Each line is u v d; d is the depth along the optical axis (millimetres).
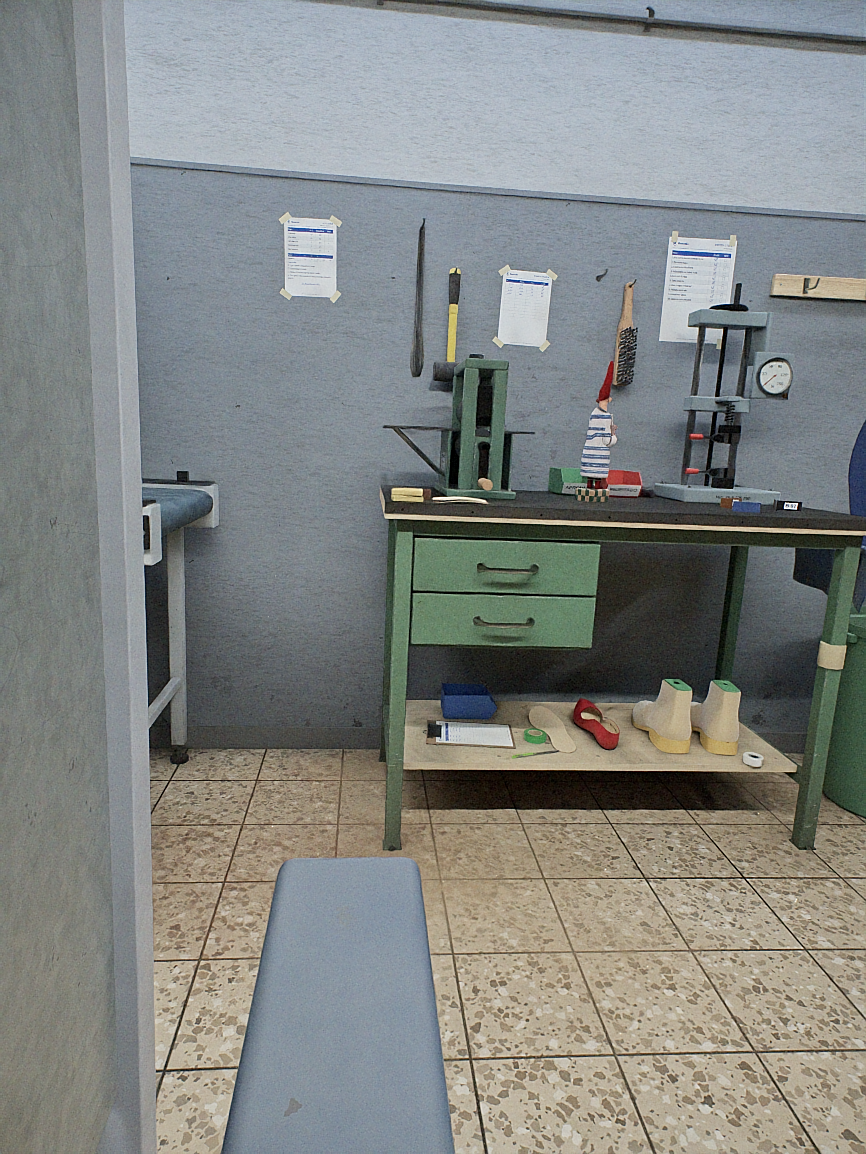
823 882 1789
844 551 1785
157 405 2152
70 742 460
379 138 2065
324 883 336
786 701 2517
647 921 1606
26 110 382
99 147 453
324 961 287
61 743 446
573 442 2279
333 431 2209
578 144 2113
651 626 2421
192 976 1385
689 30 2081
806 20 2103
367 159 2072
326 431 2208
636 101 2104
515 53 2053
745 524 1708
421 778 2221
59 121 421
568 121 2099
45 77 403
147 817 572
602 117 2104
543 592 1731
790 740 2534
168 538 2112
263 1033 252
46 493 414
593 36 2062
